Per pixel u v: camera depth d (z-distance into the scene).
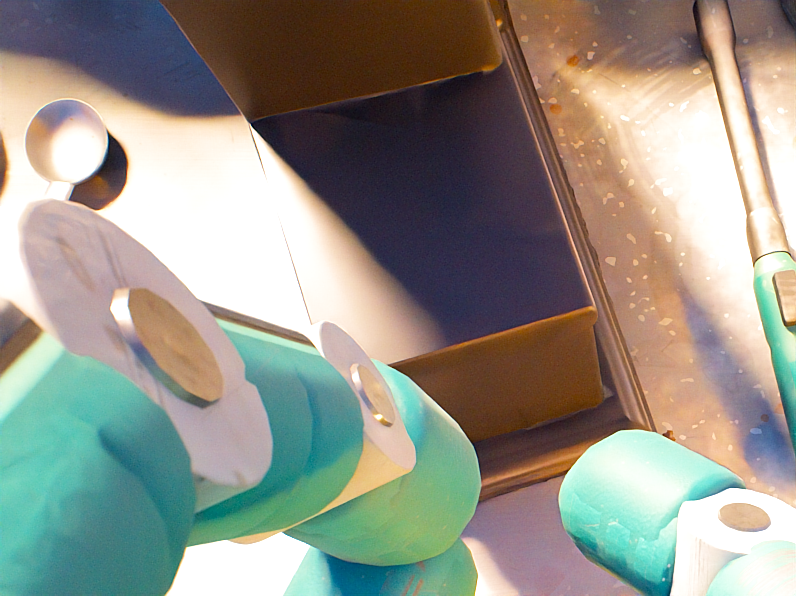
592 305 0.291
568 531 0.119
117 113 0.423
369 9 0.275
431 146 0.302
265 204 0.418
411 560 0.102
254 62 0.281
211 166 0.420
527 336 0.294
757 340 0.419
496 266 0.292
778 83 0.458
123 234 0.053
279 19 0.270
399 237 0.293
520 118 0.308
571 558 0.384
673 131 0.446
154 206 0.413
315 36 0.278
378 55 0.292
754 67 0.460
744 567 0.098
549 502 0.390
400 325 0.285
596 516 0.113
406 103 0.306
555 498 0.391
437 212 0.296
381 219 0.294
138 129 0.422
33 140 0.408
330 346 0.081
